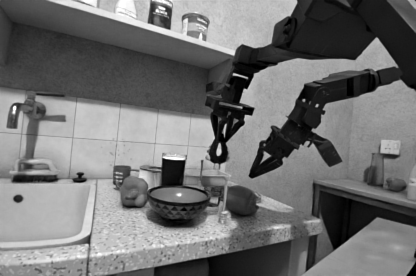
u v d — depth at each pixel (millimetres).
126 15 694
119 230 400
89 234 370
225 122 529
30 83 689
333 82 367
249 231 450
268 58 360
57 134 721
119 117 810
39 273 283
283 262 567
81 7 566
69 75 739
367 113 1426
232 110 539
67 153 736
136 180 529
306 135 398
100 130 781
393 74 364
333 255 419
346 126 1487
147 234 395
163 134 888
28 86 687
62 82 730
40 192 628
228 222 489
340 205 1482
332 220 1445
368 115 1419
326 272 359
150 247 354
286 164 1226
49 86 713
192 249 387
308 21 205
